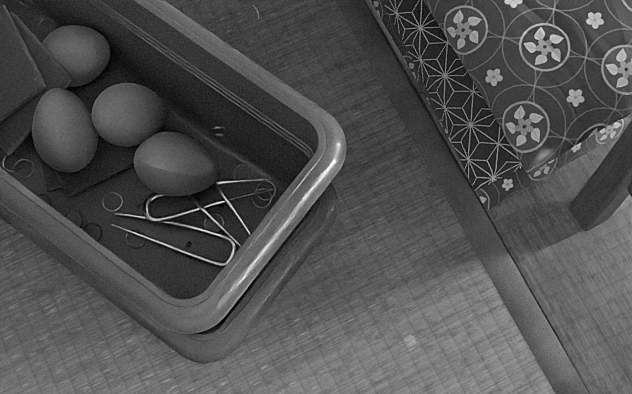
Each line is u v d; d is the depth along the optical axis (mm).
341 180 1049
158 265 1011
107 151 1033
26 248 1027
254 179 1030
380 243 1028
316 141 899
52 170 1034
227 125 1020
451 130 968
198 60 941
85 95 1051
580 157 1056
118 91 982
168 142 980
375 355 994
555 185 1047
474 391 983
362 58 1091
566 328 1002
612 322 1004
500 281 1015
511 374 988
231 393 983
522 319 1003
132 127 980
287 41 1097
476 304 1009
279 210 864
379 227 1033
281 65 1088
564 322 1004
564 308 1008
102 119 976
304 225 1015
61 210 1028
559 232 1032
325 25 1102
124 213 1028
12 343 998
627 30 910
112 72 1060
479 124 956
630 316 1006
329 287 1015
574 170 1052
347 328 1002
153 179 980
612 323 1004
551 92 901
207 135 1053
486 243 1027
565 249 1026
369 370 990
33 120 990
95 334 1001
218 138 1049
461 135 959
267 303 1002
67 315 1006
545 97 900
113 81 1056
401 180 1049
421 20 988
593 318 1005
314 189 875
